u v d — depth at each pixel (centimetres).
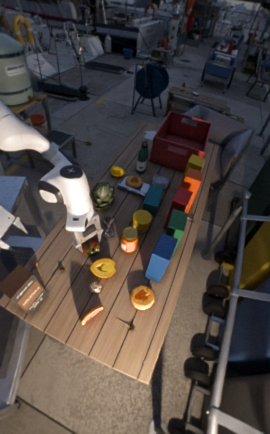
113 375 128.1
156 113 356.7
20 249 151.2
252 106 441.2
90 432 108.6
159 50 513.3
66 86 369.3
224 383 105.4
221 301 166.8
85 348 67.9
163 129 138.9
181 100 340.8
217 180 197.1
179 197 88.4
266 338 85.7
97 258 89.9
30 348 132.1
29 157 228.3
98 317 75.1
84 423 110.7
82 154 266.5
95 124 315.3
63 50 578.0
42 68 430.6
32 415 110.4
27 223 195.3
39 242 167.9
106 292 81.3
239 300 154.6
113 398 119.8
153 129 159.1
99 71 480.1
